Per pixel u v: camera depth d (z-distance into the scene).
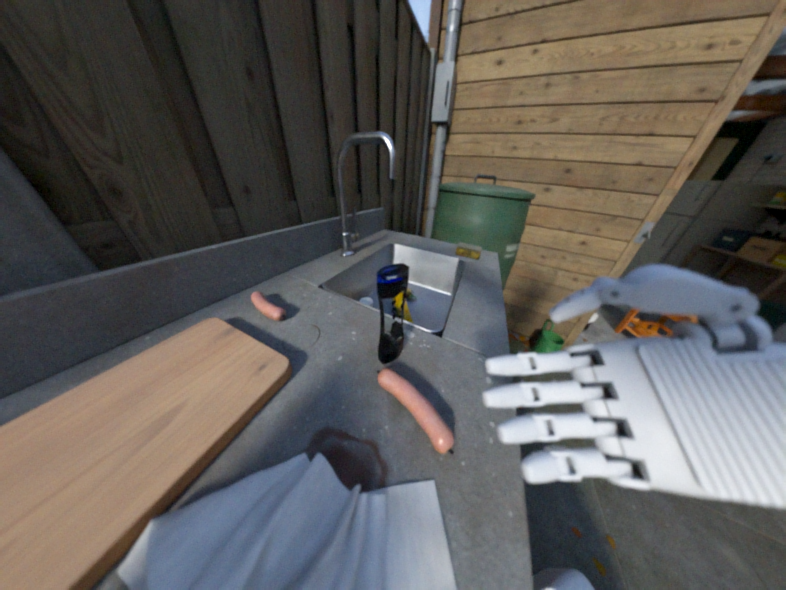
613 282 0.105
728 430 0.080
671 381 0.095
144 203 0.288
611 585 0.611
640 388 0.103
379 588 0.111
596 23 0.835
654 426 0.096
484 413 0.215
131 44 0.241
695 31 0.720
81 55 0.212
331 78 0.543
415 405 0.197
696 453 0.084
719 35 0.696
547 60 0.959
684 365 0.094
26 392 0.194
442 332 0.344
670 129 0.858
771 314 1.355
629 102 0.888
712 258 2.051
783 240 1.546
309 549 0.121
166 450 0.152
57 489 0.126
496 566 0.125
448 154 1.379
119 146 0.254
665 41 0.765
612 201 1.065
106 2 0.217
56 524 0.113
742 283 1.839
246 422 0.188
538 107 1.053
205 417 0.176
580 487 0.836
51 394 0.195
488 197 0.824
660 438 0.094
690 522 0.739
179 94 0.309
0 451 0.139
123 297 0.252
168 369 0.214
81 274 0.238
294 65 0.442
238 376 0.215
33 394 0.193
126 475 0.136
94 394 0.183
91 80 0.222
